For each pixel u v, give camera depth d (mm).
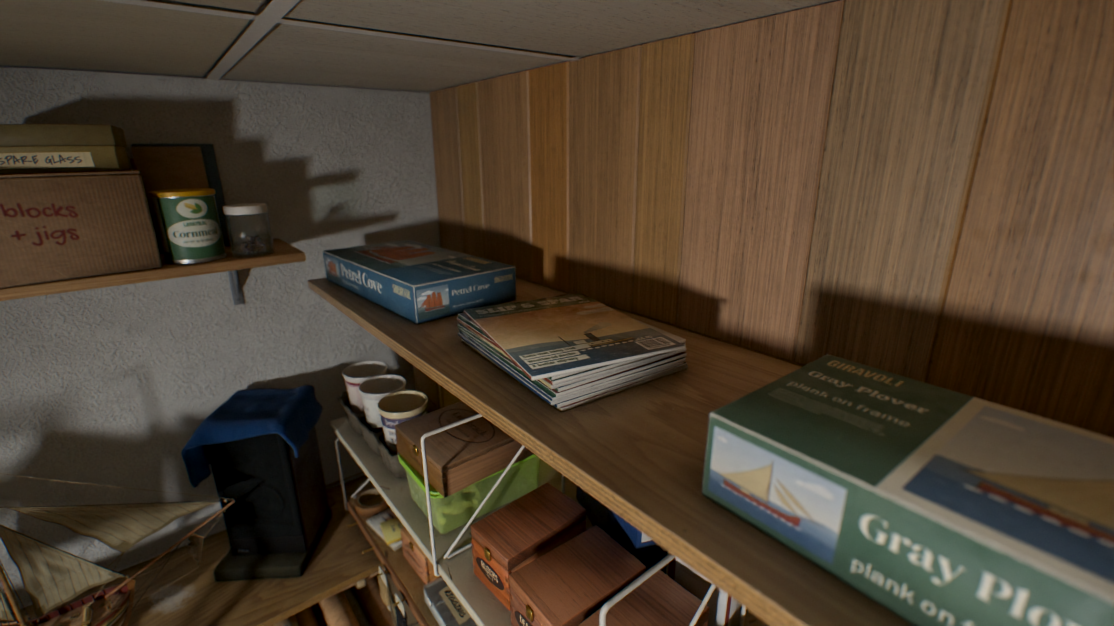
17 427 999
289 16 607
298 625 1084
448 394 1245
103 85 968
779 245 683
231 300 1186
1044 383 496
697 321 815
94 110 968
